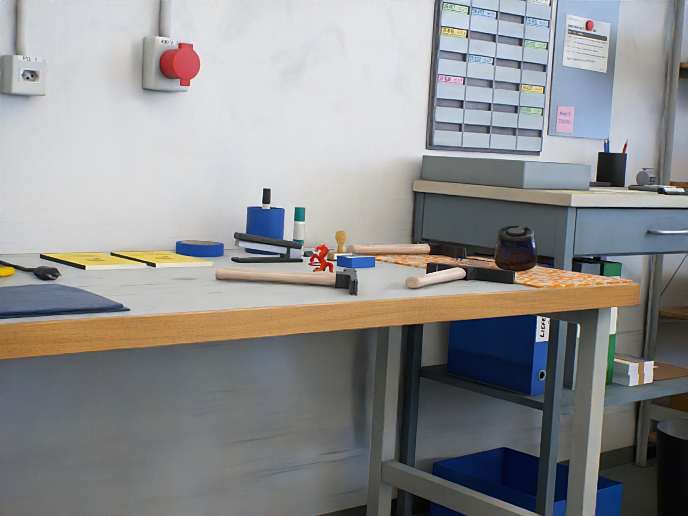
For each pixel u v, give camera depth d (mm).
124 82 2347
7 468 2275
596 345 2294
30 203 2243
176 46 2361
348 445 2878
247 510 2688
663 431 3034
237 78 2530
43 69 2171
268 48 2576
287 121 2634
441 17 2897
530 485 3106
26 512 2313
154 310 1600
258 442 2686
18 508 2300
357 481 2913
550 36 3208
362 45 2757
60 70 2252
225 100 2516
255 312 1671
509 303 2043
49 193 2266
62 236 2296
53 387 2321
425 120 2925
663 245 2789
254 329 1673
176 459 2539
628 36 3443
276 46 2590
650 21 3507
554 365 2570
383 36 2798
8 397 2259
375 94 2802
